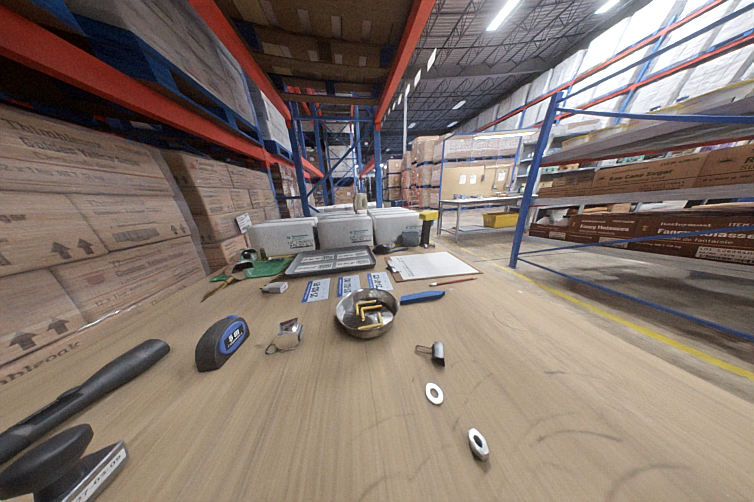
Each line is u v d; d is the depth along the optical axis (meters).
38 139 0.632
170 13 1.144
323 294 0.538
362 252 0.875
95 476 0.235
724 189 1.356
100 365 0.394
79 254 0.640
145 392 0.329
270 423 0.261
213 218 1.113
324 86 1.784
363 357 0.334
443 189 4.033
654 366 0.340
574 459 0.233
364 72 1.438
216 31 1.021
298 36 1.293
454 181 4.026
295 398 0.283
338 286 0.579
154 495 0.232
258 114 2.104
